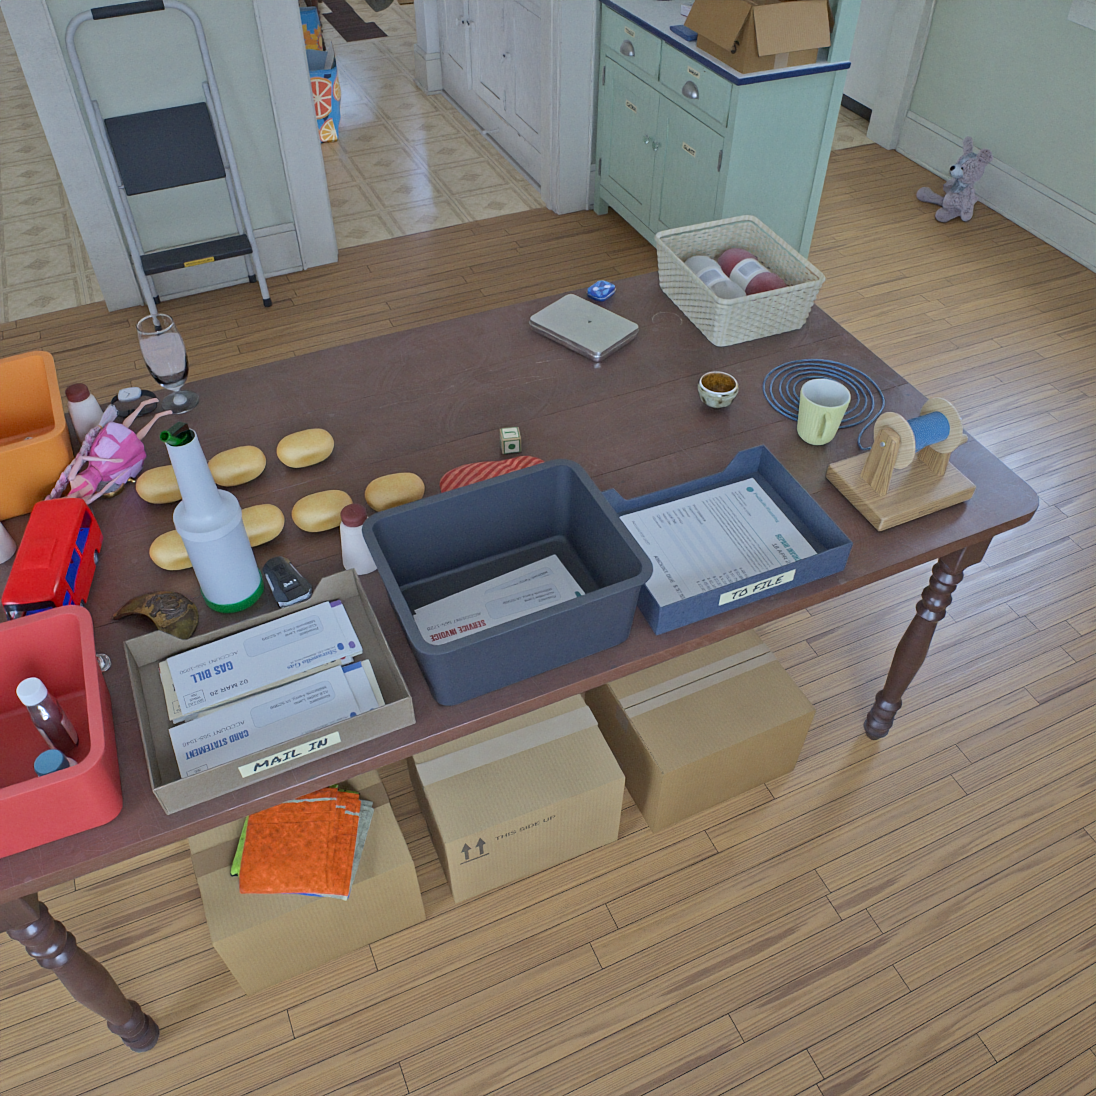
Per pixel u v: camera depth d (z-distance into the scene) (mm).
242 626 1365
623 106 3453
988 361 3188
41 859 1130
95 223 3156
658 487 1604
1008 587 2465
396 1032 1698
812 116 2950
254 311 3381
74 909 1850
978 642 2336
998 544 2576
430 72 4766
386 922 1780
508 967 1782
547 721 1863
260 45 3007
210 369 3132
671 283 1988
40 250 3705
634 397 1780
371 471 1630
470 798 1745
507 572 1459
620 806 1861
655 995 1747
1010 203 3902
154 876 1902
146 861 1924
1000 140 3870
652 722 1887
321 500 1499
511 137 4197
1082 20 3349
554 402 1768
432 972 1775
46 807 1085
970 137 3794
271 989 1749
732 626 1397
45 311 3388
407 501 1534
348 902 1660
